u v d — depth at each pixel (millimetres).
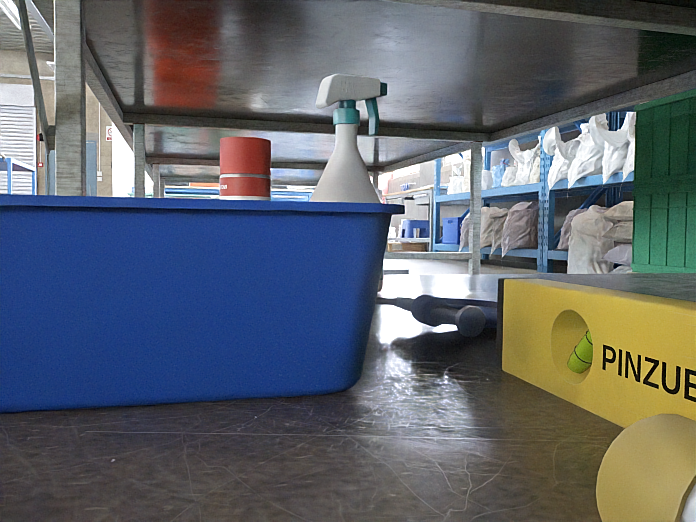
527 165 4688
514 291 333
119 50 1587
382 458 211
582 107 2189
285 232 267
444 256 2817
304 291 274
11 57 12308
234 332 270
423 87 1955
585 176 3902
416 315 494
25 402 253
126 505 173
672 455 128
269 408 269
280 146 3368
